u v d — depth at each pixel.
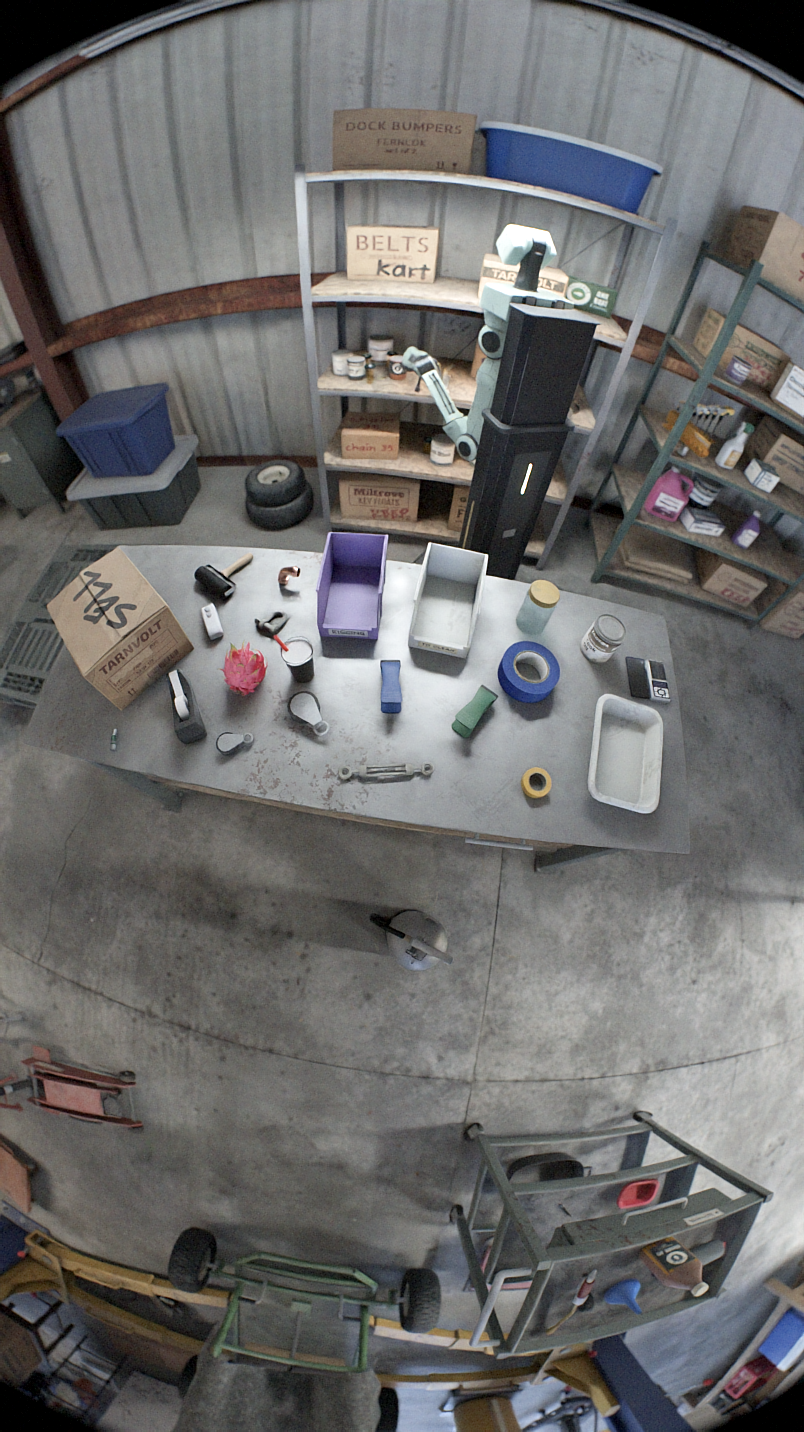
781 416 1.030
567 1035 1.402
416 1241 1.008
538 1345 0.319
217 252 1.185
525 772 0.922
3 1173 0.789
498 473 1.096
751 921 1.570
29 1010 1.258
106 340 1.559
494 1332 0.392
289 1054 1.341
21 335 1.326
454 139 0.489
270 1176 1.114
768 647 2.192
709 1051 1.340
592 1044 1.385
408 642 1.007
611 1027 1.411
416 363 1.154
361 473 1.946
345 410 1.951
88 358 1.655
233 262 1.254
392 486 1.949
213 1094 1.243
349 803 0.880
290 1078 1.303
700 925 1.570
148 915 1.498
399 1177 1.150
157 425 1.799
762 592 2.199
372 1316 0.751
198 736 0.895
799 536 2.122
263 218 1.041
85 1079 1.101
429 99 0.457
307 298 1.049
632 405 1.780
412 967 1.155
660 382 1.596
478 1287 0.599
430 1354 0.629
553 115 0.448
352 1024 1.404
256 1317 0.630
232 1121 1.204
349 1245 0.986
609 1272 0.453
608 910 1.598
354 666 0.998
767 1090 1.219
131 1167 1.036
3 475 1.933
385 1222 1.050
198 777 0.882
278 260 1.271
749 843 1.716
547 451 1.062
